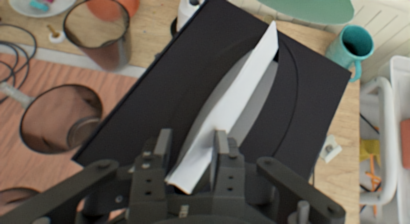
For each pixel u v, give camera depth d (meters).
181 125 0.223
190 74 0.240
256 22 0.274
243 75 0.215
